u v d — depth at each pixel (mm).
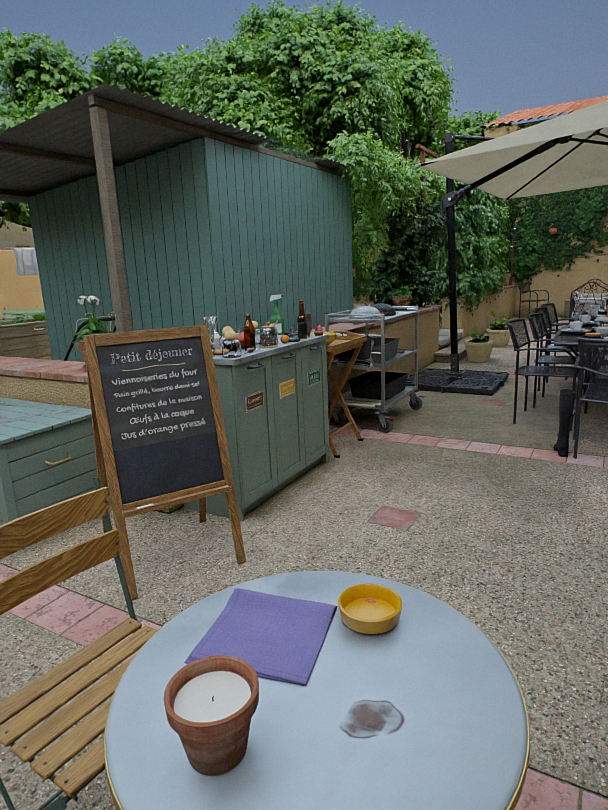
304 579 1068
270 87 9795
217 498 2981
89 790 1423
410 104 15165
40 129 3641
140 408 2307
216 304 4285
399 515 2919
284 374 3161
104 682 1172
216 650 869
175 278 4433
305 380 3371
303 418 3388
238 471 2860
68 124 3618
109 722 746
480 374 6225
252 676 690
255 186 4589
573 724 1563
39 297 11685
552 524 2750
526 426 4400
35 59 12186
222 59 9509
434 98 14568
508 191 6436
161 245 4427
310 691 783
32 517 1219
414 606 969
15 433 2688
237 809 615
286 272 5131
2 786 1061
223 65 9337
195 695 685
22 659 1929
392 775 648
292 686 794
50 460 2843
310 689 787
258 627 923
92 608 2211
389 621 893
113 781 659
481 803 610
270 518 2950
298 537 2727
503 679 790
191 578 2399
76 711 1096
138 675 829
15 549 1192
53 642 2012
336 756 677
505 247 10622
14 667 1890
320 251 5683
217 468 2464
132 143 4152
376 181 6146
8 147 3783
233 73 9560
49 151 4057
